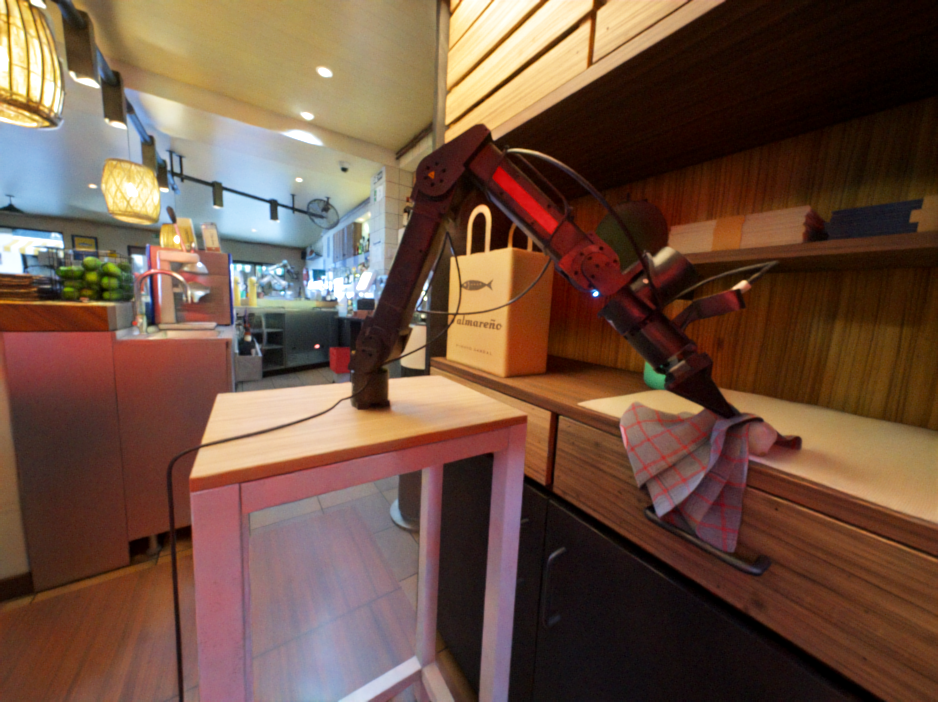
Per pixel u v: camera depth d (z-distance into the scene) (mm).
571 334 1118
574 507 1124
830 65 477
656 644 473
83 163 4259
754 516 377
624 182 931
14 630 1042
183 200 5731
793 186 667
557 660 626
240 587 350
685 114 605
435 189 458
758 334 718
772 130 645
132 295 1463
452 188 462
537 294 796
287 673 950
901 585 296
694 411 572
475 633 849
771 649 370
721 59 473
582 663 579
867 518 310
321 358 4945
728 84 523
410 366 1496
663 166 820
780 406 635
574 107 598
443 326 1018
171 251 1555
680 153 750
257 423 453
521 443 549
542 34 627
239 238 9375
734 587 395
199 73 2301
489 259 801
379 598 1197
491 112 754
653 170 845
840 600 326
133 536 1290
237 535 342
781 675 364
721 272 716
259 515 1614
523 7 664
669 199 855
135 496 1278
